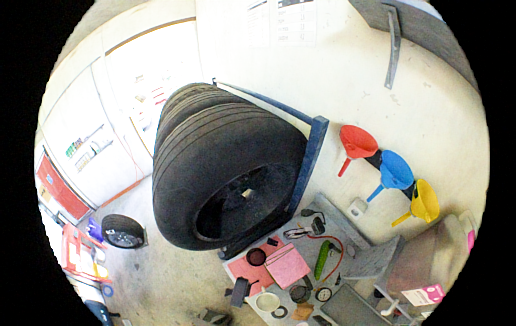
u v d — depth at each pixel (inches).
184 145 9.20
